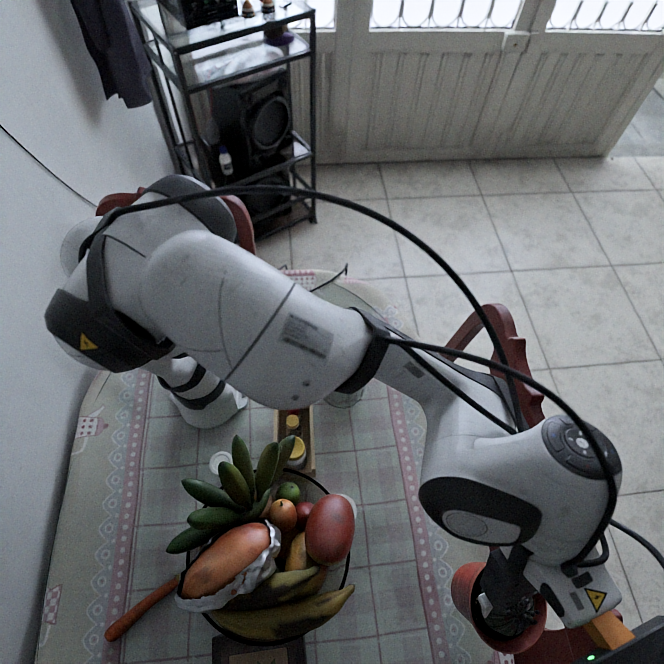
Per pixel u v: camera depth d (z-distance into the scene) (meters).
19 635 0.789
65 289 0.397
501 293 2.191
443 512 0.407
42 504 0.900
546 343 2.049
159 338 0.431
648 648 0.381
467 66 2.207
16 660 0.774
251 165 1.895
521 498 0.385
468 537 0.417
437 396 0.490
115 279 0.386
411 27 2.022
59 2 1.094
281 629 0.680
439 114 2.443
